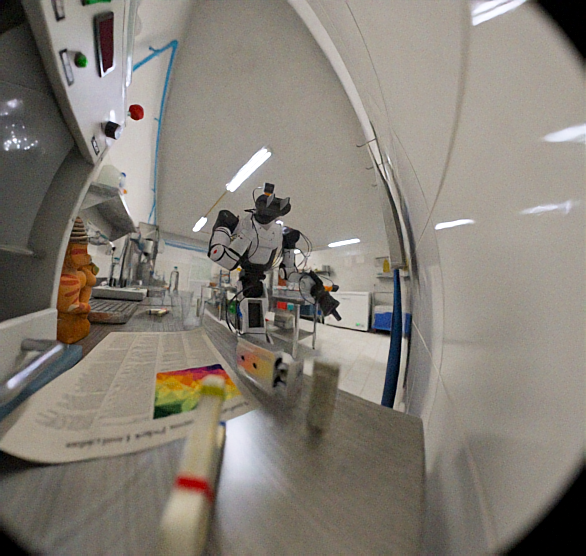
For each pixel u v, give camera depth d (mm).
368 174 1844
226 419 92
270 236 754
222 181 2346
